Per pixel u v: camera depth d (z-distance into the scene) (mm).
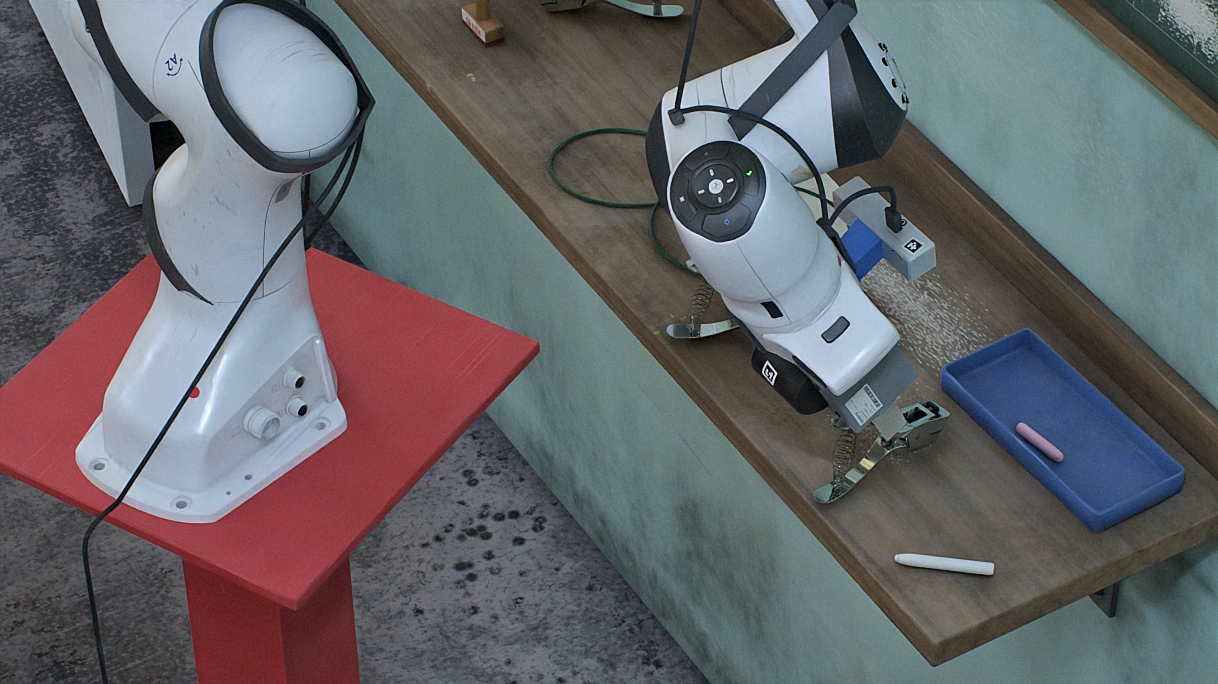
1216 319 2521
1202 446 2577
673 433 3528
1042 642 2957
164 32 2384
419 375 2662
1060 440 2606
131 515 2545
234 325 2527
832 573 3299
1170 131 2486
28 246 4245
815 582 3343
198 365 2530
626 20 3022
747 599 3512
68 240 4254
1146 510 2553
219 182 2413
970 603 2480
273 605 2723
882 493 2567
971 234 2779
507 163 2868
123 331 2702
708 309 2727
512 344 2690
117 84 2423
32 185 4336
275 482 2571
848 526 2540
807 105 2296
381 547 3844
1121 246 2604
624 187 2844
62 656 3718
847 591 3283
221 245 2476
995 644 3040
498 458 3954
